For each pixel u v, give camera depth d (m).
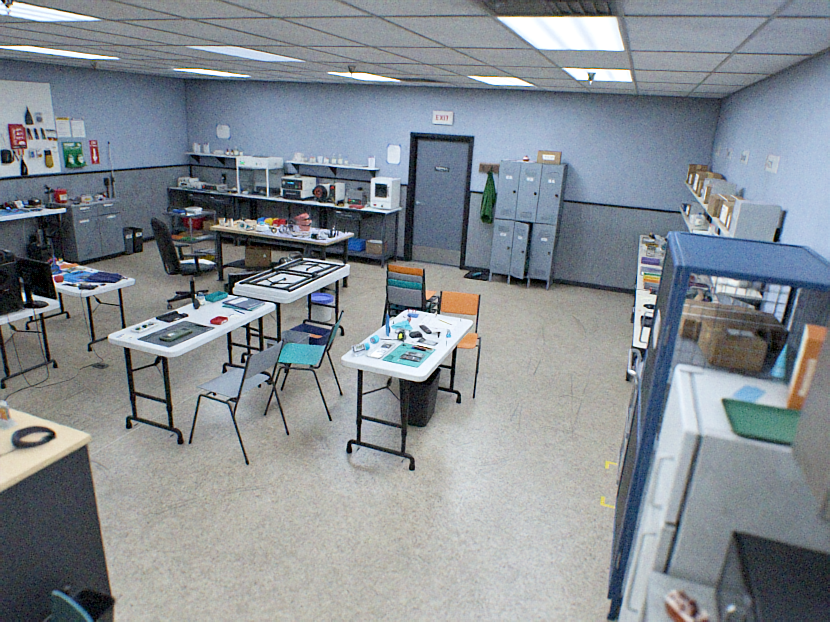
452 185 9.178
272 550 3.145
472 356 5.924
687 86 6.024
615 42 3.348
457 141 8.949
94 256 8.494
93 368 5.171
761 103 4.754
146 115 9.642
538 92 8.219
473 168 8.871
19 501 2.156
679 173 7.861
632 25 2.795
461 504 3.618
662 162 7.899
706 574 1.863
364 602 2.840
